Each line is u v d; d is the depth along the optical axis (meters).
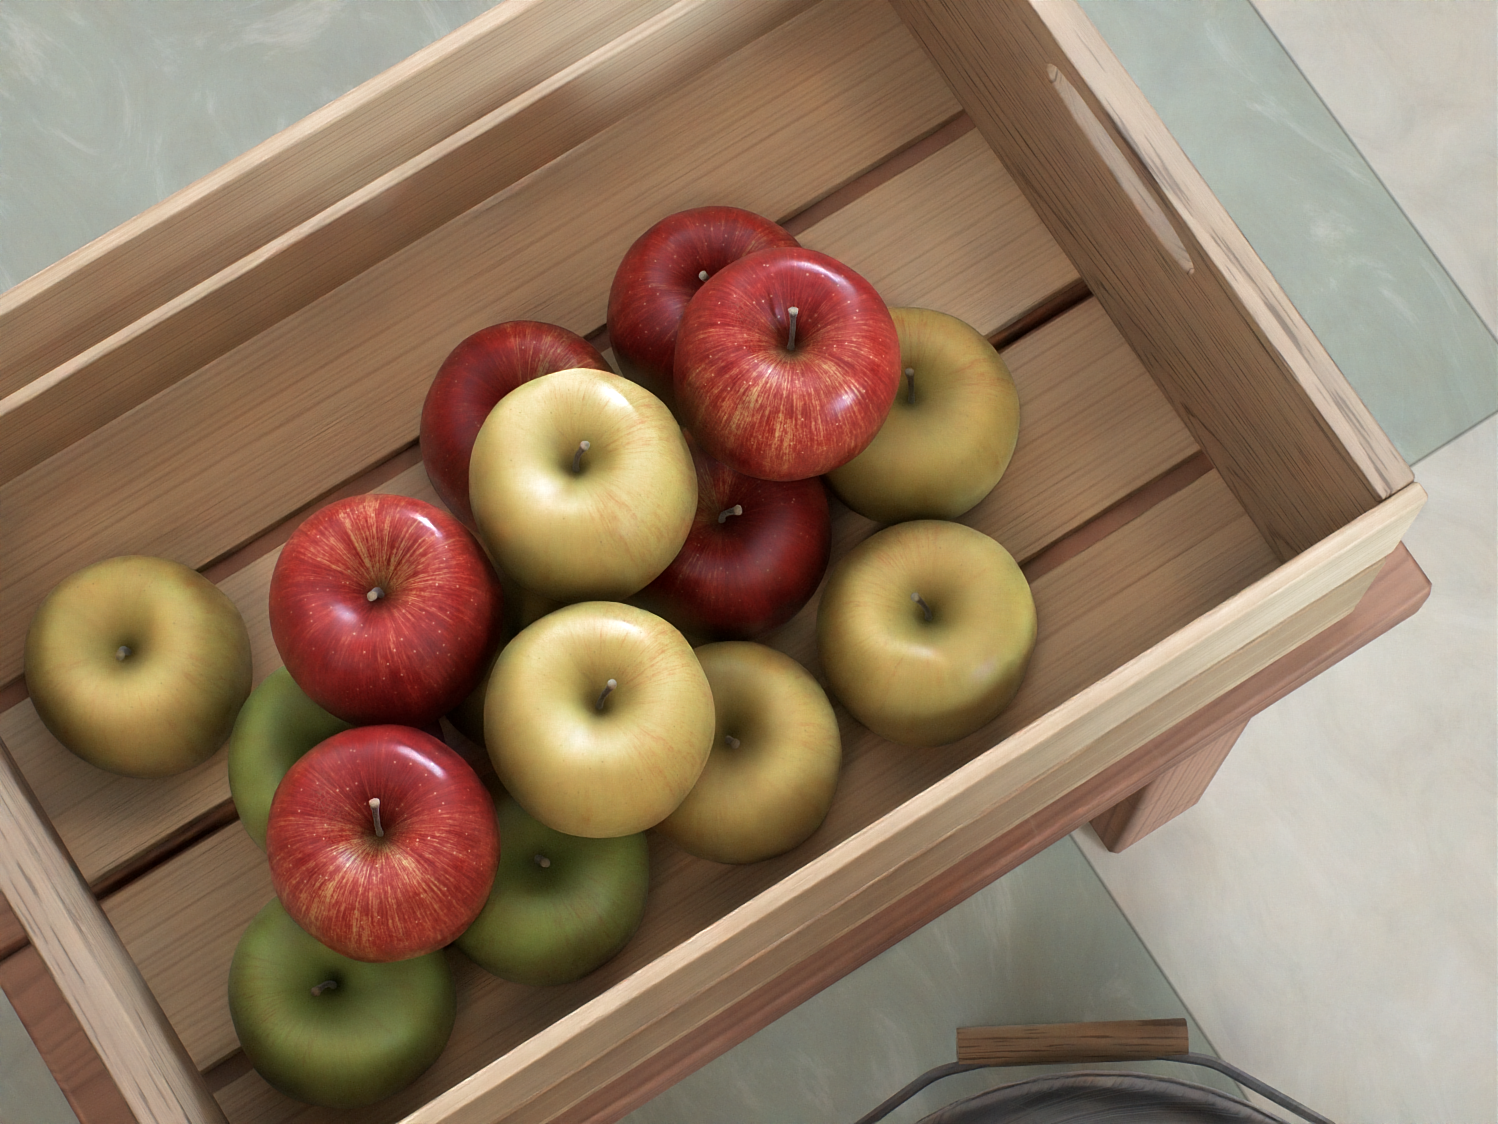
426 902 1.113
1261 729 1.667
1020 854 1.250
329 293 1.296
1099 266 1.265
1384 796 1.658
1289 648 1.260
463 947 1.194
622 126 1.312
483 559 1.157
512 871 1.181
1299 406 1.147
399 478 1.277
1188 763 1.489
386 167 1.219
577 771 1.122
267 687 1.198
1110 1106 1.391
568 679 1.132
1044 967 1.638
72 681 1.196
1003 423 1.225
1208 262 1.149
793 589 1.218
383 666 1.134
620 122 1.313
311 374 1.288
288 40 1.760
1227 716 1.261
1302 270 1.726
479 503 1.159
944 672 1.194
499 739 1.137
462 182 1.271
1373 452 1.129
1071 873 1.649
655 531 1.154
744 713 1.195
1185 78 1.752
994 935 1.642
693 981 1.125
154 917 1.236
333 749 1.126
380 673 1.135
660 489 1.150
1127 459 1.278
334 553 1.144
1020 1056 1.403
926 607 1.202
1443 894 1.646
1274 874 1.649
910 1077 1.625
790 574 1.212
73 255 1.149
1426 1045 1.628
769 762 1.185
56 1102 1.624
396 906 1.111
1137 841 1.653
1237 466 1.248
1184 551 1.269
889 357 1.167
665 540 1.162
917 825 1.107
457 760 1.134
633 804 1.131
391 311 1.294
